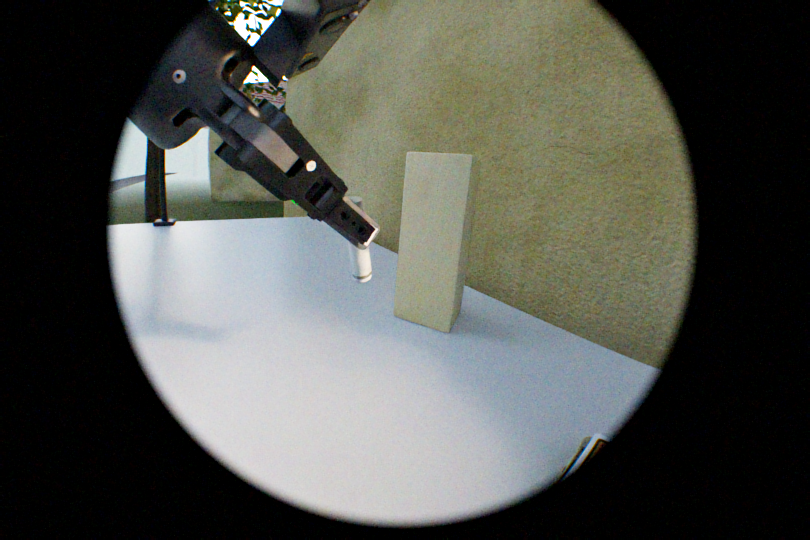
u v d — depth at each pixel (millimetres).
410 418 189
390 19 809
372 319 329
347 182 1099
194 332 258
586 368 249
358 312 343
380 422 183
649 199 348
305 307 343
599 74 384
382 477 141
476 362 260
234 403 181
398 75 795
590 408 195
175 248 518
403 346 279
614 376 233
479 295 424
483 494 130
